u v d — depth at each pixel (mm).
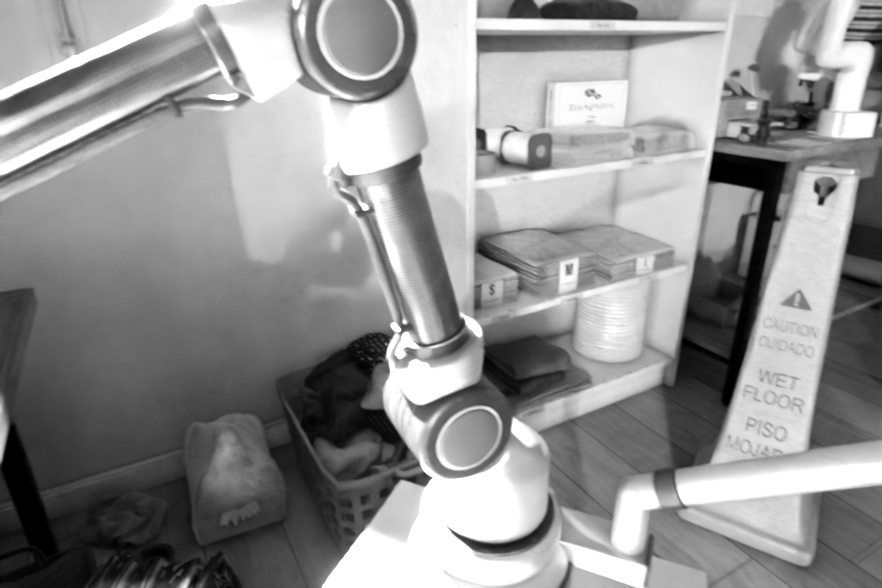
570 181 2012
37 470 1491
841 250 1187
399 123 299
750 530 1408
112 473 1582
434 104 1442
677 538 1443
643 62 1914
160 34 255
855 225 3057
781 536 1383
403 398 400
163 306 1512
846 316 2618
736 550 1405
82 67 248
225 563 814
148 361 1539
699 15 1706
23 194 1285
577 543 466
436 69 1400
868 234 3010
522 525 427
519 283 1721
